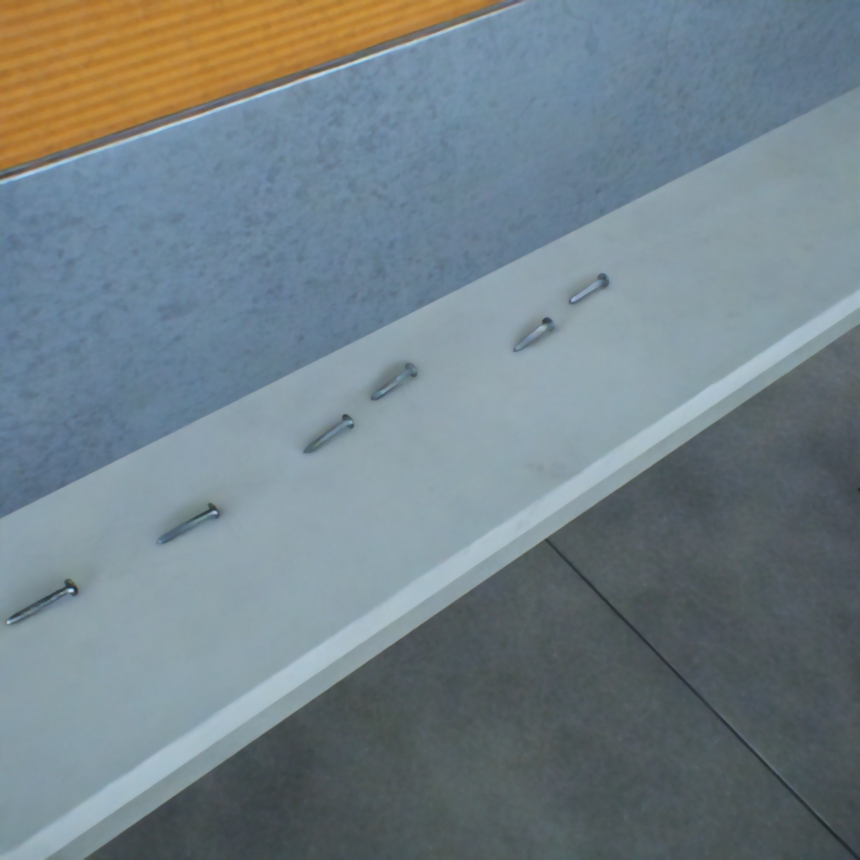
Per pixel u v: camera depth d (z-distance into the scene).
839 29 0.361
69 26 0.173
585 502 0.486
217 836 1.014
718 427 1.438
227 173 0.215
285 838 1.013
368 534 0.416
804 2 0.331
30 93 0.177
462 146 0.263
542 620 1.200
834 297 0.533
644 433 0.461
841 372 1.524
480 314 0.522
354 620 0.385
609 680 1.143
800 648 1.175
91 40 0.177
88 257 0.206
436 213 0.275
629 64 0.288
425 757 1.075
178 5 0.184
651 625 1.196
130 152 0.195
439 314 0.521
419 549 0.410
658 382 0.484
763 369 0.520
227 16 0.192
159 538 0.410
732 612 1.210
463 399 0.475
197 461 0.445
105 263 0.210
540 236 0.321
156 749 0.347
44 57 0.174
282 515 0.423
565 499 0.451
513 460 0.447
